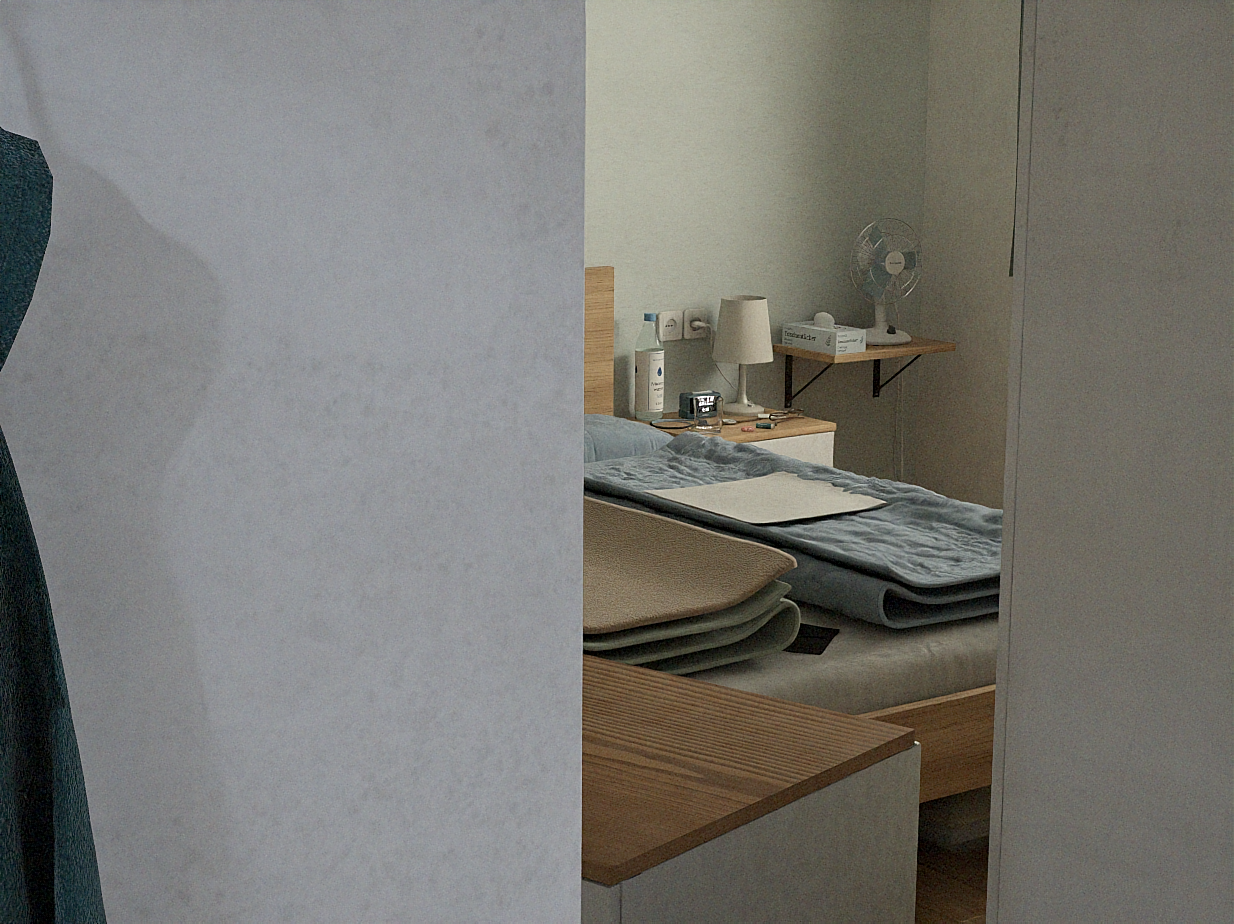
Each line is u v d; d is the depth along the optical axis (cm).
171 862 101.8
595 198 611.3
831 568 440.1
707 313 639.9
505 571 109.8
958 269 671.9
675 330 632.9
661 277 628.5
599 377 616.1
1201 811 225.6
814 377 650.8
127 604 98.5
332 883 106.9
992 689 433.4
